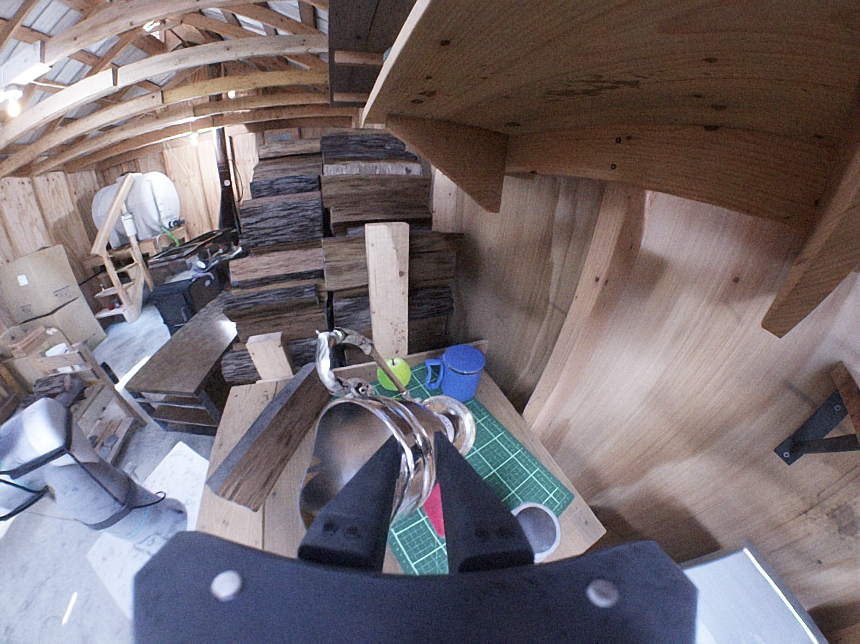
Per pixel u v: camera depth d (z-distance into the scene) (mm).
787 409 95
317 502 122
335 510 53
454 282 893
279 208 778
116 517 176
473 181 368
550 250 441
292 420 379
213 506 256
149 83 1433
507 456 387
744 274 141
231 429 388
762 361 127
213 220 3184
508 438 421
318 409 448
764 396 122
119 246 1999
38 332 789
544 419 454
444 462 90
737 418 150
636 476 283
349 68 895
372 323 588
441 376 497
